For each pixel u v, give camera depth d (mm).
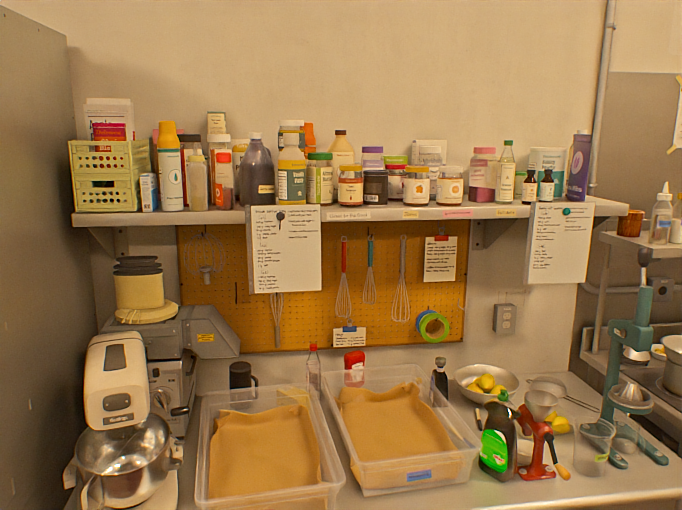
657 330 2280
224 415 1769
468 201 1875
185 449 1684
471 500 1462
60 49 1653
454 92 1977
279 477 1541
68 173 1690
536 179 1962
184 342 1718
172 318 1833
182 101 1846
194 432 1777
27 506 1342
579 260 1845
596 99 2063
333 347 2115
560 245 1821
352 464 1518
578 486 1521
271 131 1913
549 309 2250
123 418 1241
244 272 1994
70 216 1697
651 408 1617
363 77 1916
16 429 1296
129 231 1923
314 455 1607
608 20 1971
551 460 1639
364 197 1746
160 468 1356
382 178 1714
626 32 2019
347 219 1692
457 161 2040
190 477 1550
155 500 1405
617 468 1602
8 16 1313
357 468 1488
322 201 1728
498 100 2008
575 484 1530
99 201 1669
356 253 2041
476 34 1939
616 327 1683
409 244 2064
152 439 1506
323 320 2086
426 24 1905
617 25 2007
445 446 1636
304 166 1664
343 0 1846
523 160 2078
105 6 1744
